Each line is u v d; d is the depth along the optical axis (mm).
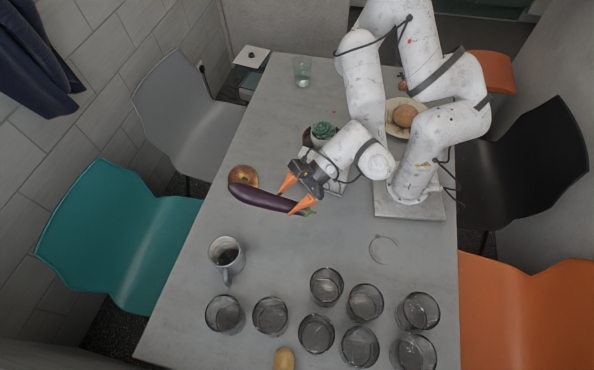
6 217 1003
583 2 1294
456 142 699
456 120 668
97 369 987
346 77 683
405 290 792
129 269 1120
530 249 1330
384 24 689
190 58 1859
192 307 785
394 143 1050
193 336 749
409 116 1042
